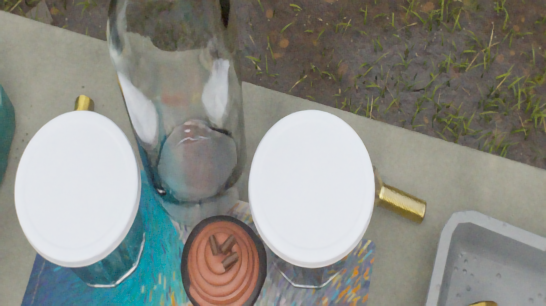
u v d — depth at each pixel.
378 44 1.655
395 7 1.676
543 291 0.701
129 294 0.711
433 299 0.672
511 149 1.589
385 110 1.611
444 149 0.739
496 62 1.638
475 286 0.704
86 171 0.626
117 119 0.755
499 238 0.691
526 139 1.589
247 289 0.668
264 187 0.619
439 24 1.657
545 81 1.625
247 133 0.748
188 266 0.672
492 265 0.708
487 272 0.706
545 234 0.716
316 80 1.638
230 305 0.666
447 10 1.651
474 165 0.735
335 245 0.605
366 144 0.743
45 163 0.628
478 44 1.649
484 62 1.629
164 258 0.719
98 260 0.615
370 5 1.678
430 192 0.729
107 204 0.619
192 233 0.685
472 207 0.725
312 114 0.633
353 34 1.662
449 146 0.740
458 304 0.700
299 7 1.664
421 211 0.709
